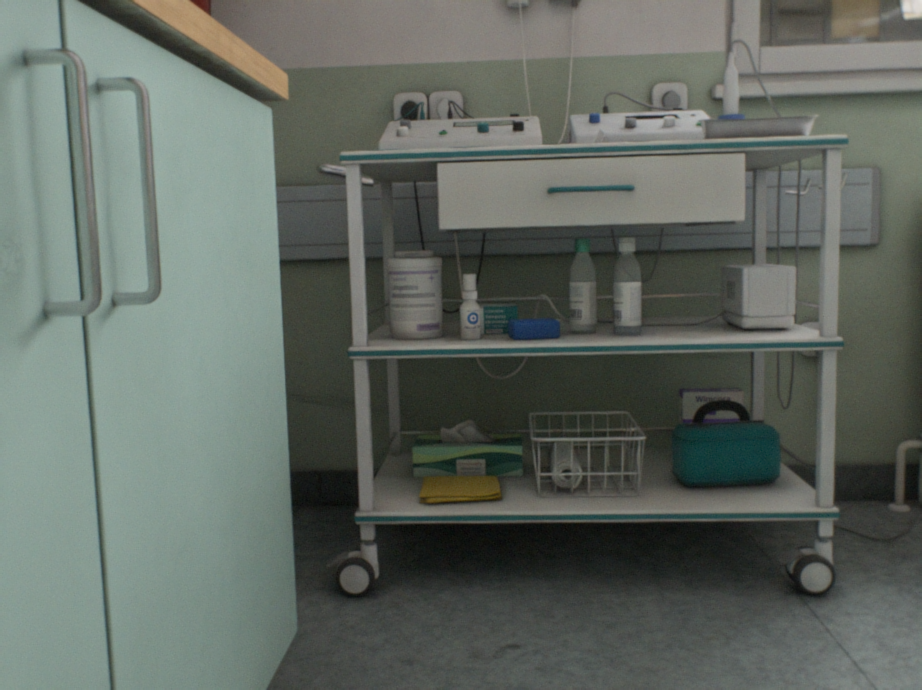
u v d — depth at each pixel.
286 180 2.155
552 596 1.630
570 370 2.169
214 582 0.887
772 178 2.068
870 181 2.056
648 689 1.287
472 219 1.567
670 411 2.166
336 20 2.104
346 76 2.117
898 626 1.468
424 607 1.597
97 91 0.654
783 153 1.594
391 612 1.579
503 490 1.761
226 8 2.115
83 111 0.557
